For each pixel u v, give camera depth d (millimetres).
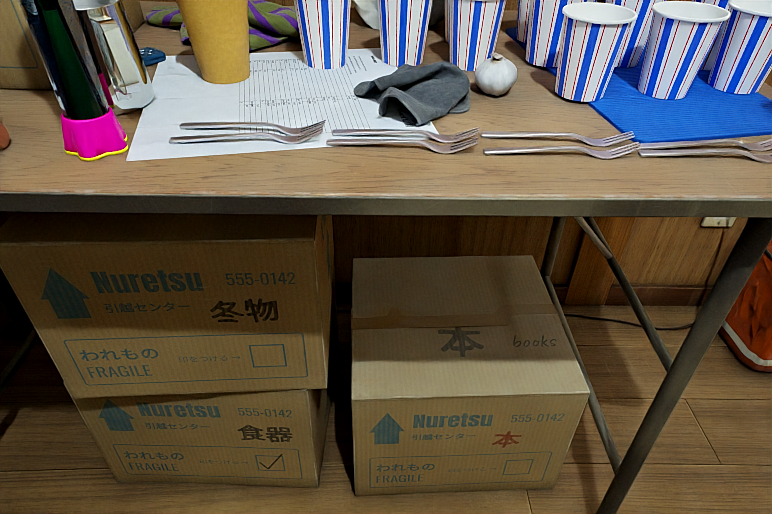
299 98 648
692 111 633
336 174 510
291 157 533
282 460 1000
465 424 918
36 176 492
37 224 691
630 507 1047
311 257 702
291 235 687
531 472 1027
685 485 1086
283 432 946
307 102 639
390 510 1028
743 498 1070
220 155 533
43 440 1130
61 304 726
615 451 935
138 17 836
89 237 673
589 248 1360
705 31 604
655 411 776
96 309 735
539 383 891
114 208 485
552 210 497
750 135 591
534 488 1064
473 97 664
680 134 585
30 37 605
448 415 900
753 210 503
